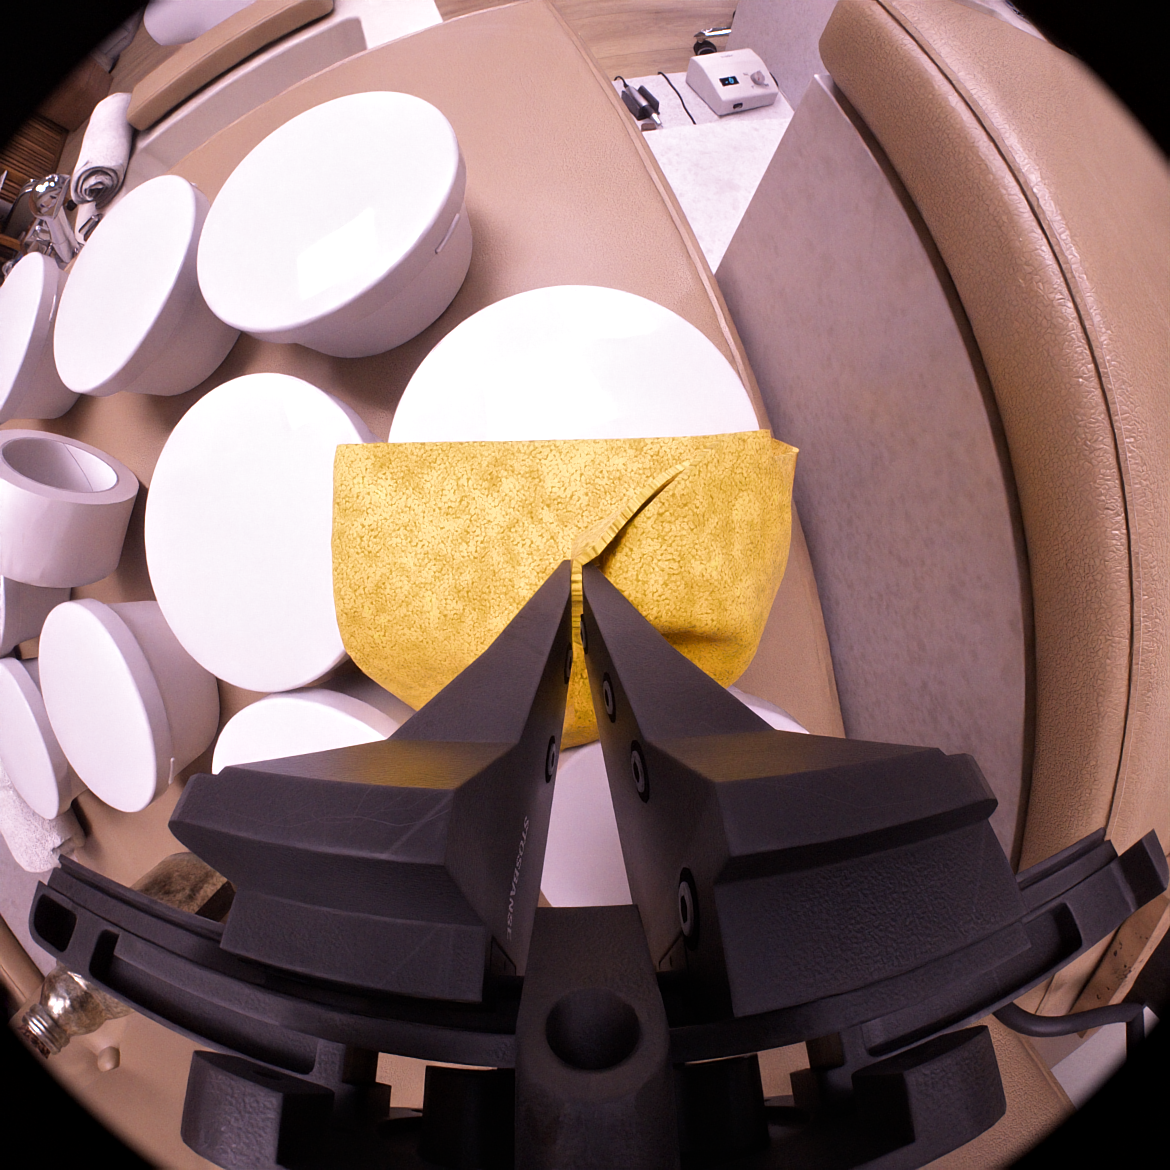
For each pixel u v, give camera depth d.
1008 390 0.074
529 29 0.171
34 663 0.190
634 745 0.059
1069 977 0.068
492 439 0.136
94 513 0.160
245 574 0.145
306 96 0.177
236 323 0.134
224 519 0.143
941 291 0.085
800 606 0.214
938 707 0.144
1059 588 0.075
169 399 0.206
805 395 0.180
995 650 0.108
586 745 0.150
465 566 0.138
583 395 0.134
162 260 0.129
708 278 0.198
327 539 0.143
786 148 0.109
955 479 0.108
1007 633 0.101
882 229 0.093
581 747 0.151
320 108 0.120
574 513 0.136
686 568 0.113
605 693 0.075
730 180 0.301
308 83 0.176
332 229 0.127
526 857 0.061
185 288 0.139
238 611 0.147
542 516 0.136
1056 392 0.061
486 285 0.194
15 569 0.127
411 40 0.172
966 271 0.070
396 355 0.200
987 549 0.103
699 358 0.133
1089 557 0.064
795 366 0.178
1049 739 0.082
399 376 0.202
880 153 0.080
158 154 0.355
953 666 0.131
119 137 0.277
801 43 0.438
